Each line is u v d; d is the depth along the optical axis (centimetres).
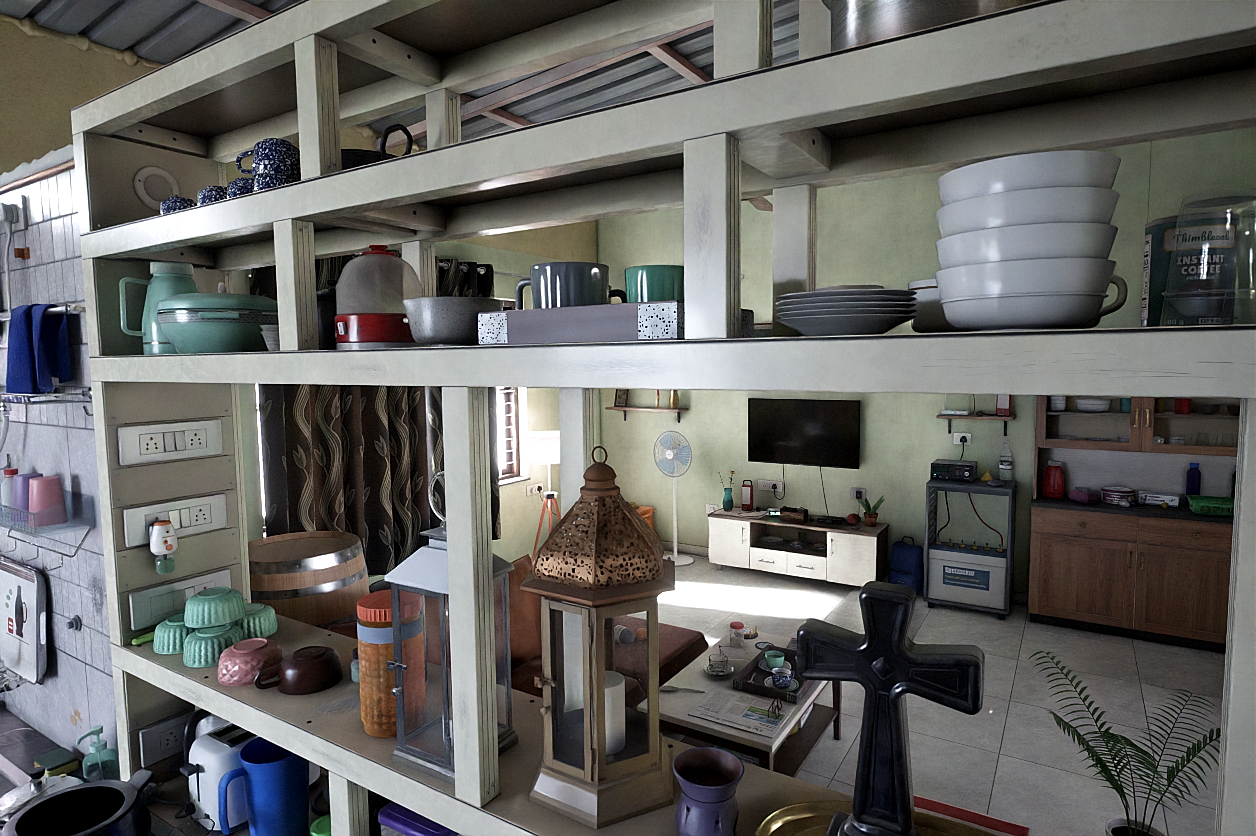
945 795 298.7
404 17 111.9
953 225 66.0
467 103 432.0
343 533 376.6
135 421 158.9
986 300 63.5
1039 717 361.7
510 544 608.4
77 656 181.8
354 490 457.7
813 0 91.8
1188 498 444.2
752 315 96.8
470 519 96.1
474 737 98.9
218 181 172.4
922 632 474.2
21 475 174.5
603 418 714.2
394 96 134.9
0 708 214.6
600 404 714.9
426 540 509.5
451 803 102.6
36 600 185.2
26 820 143.6
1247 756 73.9
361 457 460.7
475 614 97.3
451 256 540.4
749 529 595.0
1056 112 78.6
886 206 554.2
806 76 67.4
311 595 326.5
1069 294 60.6
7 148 316.0
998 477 526.5
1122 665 420.4
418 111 452.6
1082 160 59.4
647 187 107.0
